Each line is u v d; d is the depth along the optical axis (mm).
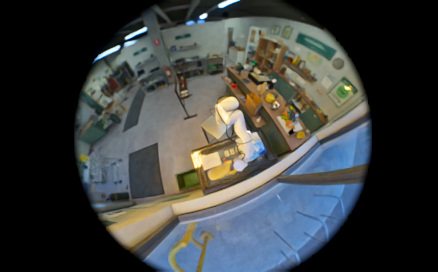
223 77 2093
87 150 1329
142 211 450
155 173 1603
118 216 257
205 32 1894
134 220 252
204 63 2985
